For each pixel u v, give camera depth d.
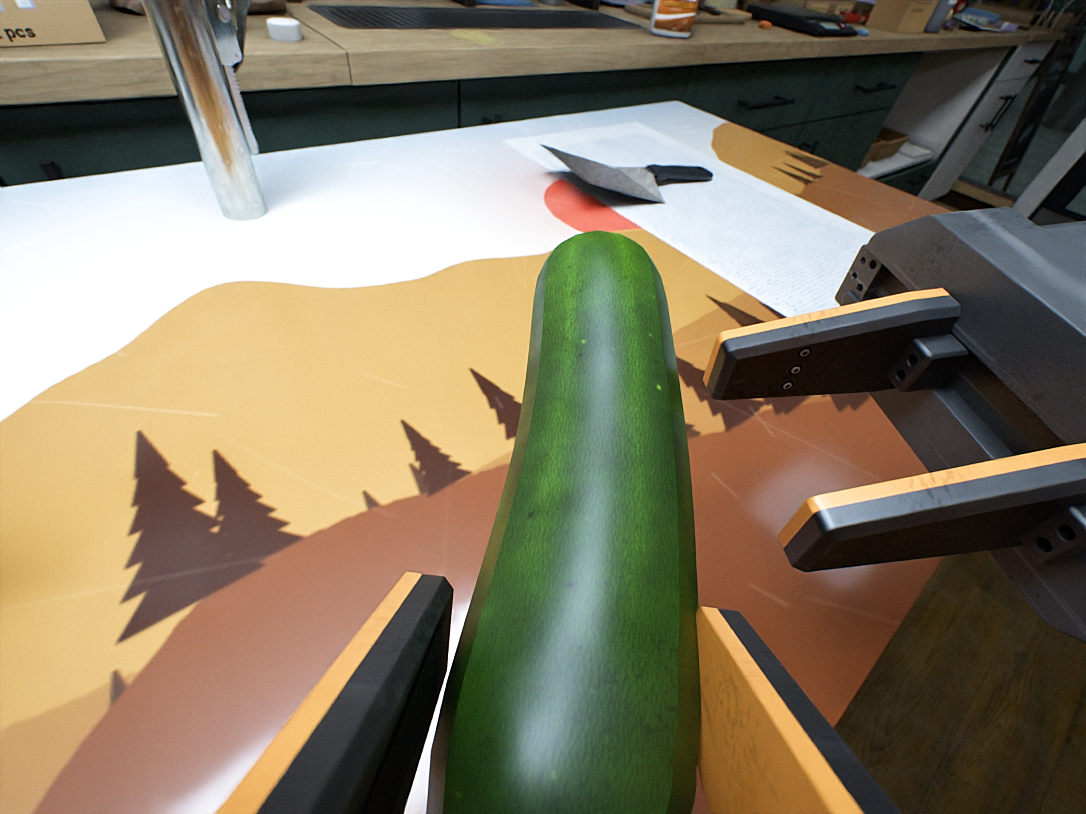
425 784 0.183
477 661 0.077
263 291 0.379
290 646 0.210
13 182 0.507
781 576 0.260
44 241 0.392
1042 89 2.792
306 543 0.243
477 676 0.076
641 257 0.129
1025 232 0.122
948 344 0.125
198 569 0.228
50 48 0.476
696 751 0.074
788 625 0.242
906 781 0.897
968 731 0.968
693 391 0.355
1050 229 0.127
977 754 0.941
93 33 0.498
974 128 2.468
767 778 0.057
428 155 0.606
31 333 0.321
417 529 0.255
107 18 0.576
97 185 0.463
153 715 0.188
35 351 0.310
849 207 0.646
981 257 0.117
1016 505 0.091
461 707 0.074
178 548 0.234
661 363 0.114
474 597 0.091
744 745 0.063
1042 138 4.729
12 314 0.331
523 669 0.073
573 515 0.089
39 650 0.199
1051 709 1.015
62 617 0.208
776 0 1.438
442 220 0.493
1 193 0.434
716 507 0.286
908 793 0.884
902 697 0.998
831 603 0.253
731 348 0.124
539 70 0.770
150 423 0.282
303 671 0.204
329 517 0.254
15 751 0.177
